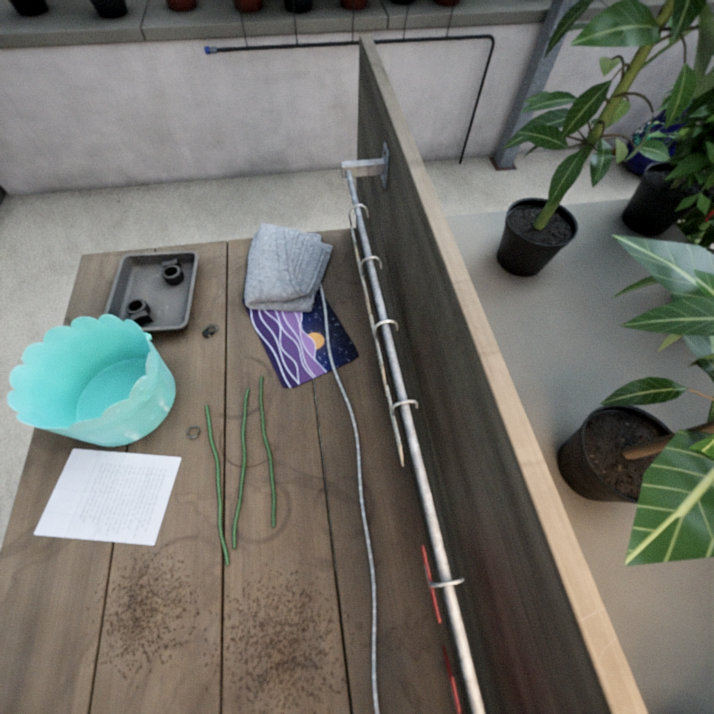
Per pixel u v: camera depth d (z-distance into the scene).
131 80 1.694
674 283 0.320
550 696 0.235
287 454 0.593
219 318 0.720
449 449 0.375
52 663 0.459
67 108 1.748
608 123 0.553
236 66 1.712
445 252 0.325
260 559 0.519
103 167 2.011
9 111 1.721
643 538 0.288
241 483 0.565
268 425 0.616
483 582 0.328
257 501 0.557
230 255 0.803
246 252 0.808
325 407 0.633
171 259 0.772
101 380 0.649
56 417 0.569
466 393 0.309
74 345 0.594
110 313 0.692
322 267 0.773
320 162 2.188
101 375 0.654
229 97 1.817
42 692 0.446
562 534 0.215
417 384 0.470
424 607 0.495
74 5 1.624
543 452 0.602
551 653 0.227
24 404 0.521
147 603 0.492
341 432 0.612
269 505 0.554
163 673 0.457
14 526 0.534
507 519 0.263
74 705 0.441
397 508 0.556
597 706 0.188
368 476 0.578
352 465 0.586
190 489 0.564
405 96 1.945
